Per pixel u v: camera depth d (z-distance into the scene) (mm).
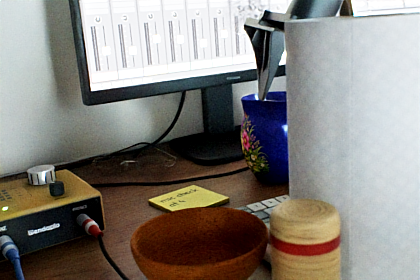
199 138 930
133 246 412
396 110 306
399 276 335
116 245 536
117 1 742
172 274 376
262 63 578
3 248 475
